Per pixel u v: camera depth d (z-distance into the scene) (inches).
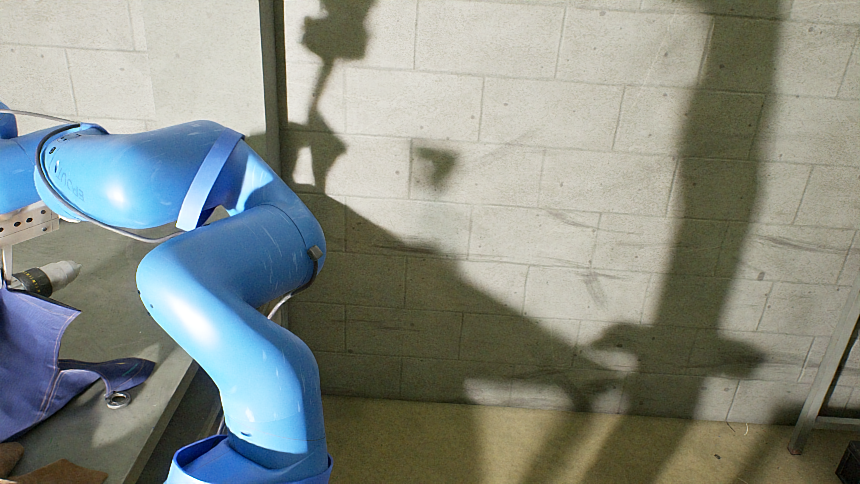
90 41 73.79
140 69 75.04
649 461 87.64
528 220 82.08
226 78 69.27
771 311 86.96
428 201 81.33
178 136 23.42
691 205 80.51
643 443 90.59
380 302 88.18
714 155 77.56
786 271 84.21
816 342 88.94
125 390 44.42
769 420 95.24
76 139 24.47
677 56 72.58
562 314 88.16
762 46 71.83
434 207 81.67
